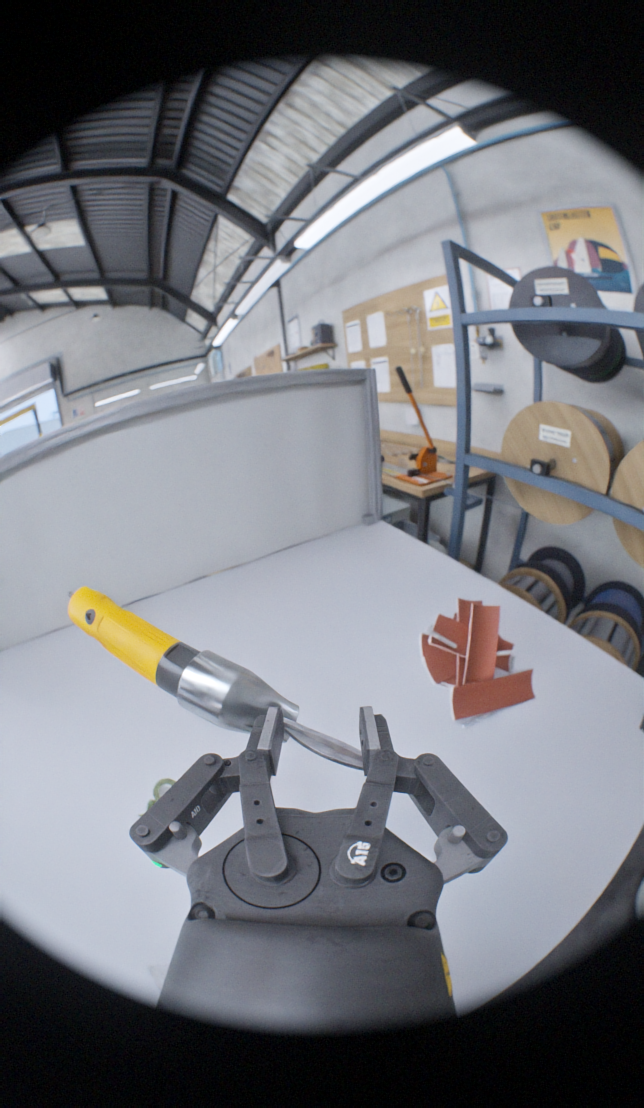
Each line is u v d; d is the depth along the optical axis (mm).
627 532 547
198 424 789
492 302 1093
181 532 896
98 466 681
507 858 203
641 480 468
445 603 754
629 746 262
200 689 160
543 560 1308
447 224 963
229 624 771
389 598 804
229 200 1897
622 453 753
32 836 173
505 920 105
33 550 639
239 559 1034
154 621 795
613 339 454
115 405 7496
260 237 2403
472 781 345
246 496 955
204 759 102
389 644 660
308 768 418
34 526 619
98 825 262
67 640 711
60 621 757
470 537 1969
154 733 472
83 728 450
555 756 327
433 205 922
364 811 74
